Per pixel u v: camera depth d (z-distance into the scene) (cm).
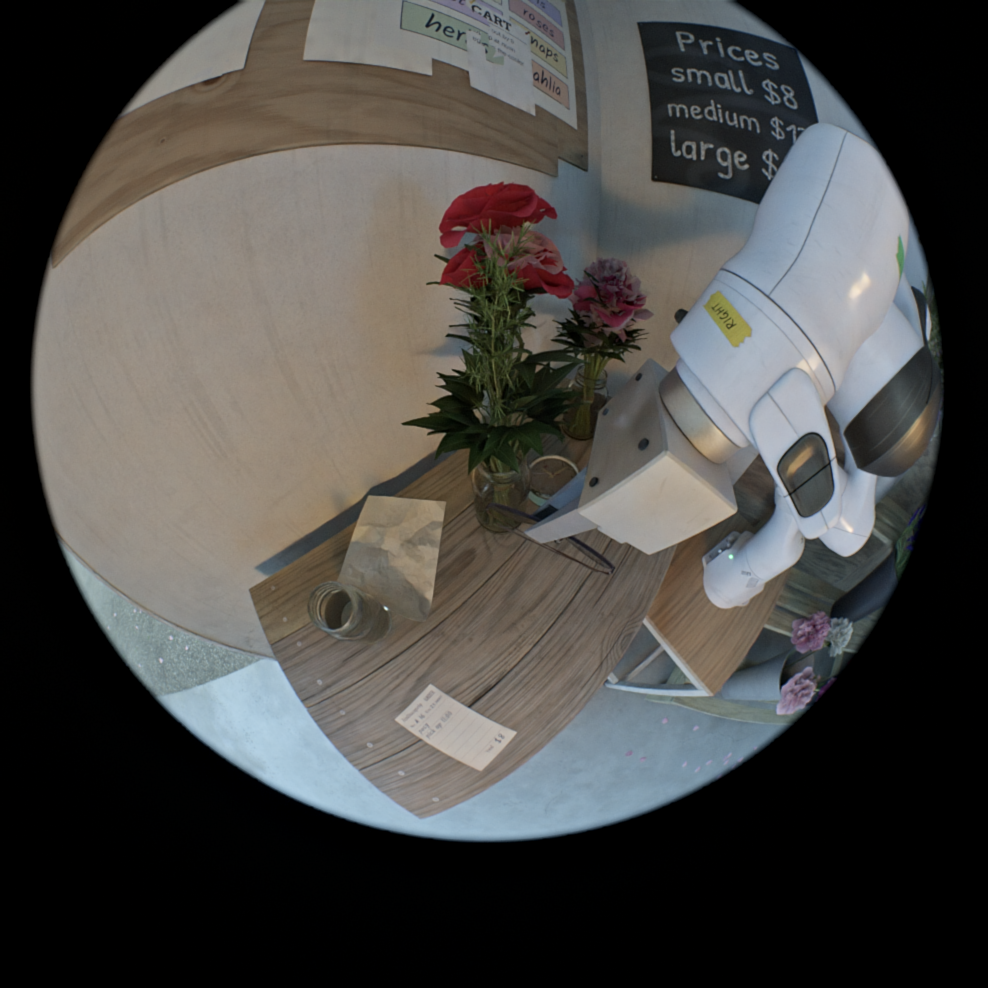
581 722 39.0
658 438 9.9
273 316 27.0
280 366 30.0
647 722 30.3
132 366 12.2
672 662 51.1
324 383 36.3
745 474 73.2
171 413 18.2
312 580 31.5
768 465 6.2
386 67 17.9
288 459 34.8
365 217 30.7
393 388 46.9
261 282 24.0
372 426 46.2
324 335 33.7
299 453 36.2
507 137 38.9
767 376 6.2
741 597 26.3
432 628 28.0
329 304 32.5
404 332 44.2
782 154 22.9
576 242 75.1
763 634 39.3
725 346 7.7
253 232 20.5
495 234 18.4
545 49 29.5
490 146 37.6
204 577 22.4
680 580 38.3
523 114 38.0
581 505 12.6
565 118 45.9
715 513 8.7
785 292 5.2
